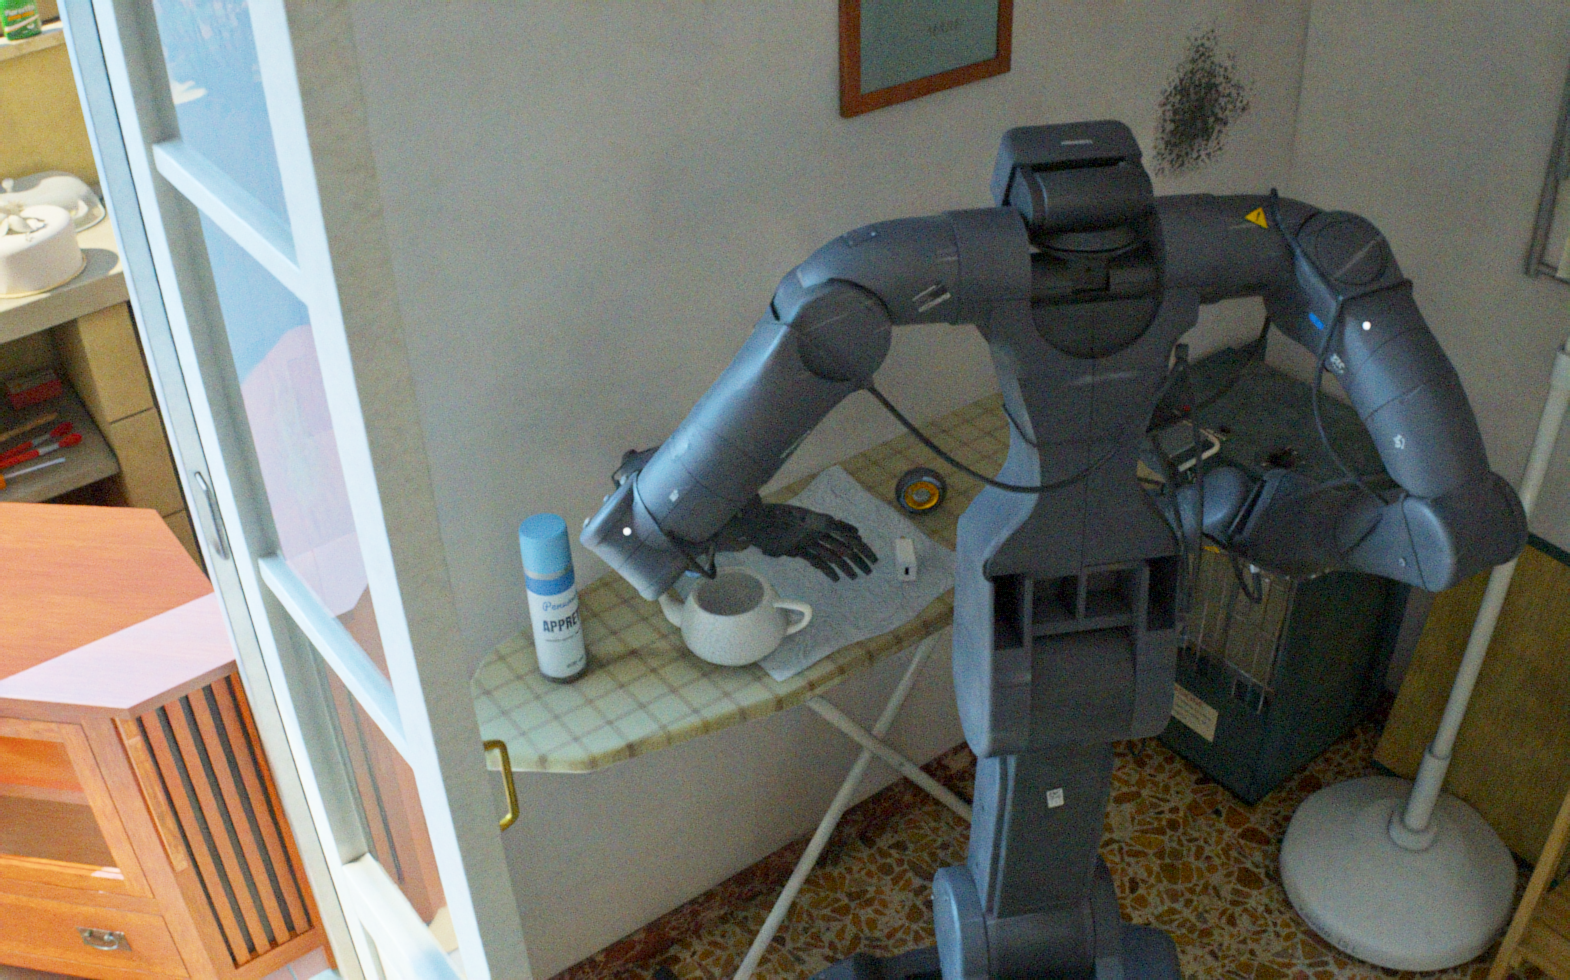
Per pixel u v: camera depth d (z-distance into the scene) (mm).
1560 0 2084
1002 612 1501
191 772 2151
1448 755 2375
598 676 1805
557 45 1657
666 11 1722
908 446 2197
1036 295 1320
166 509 3199
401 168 1611
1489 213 2331
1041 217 1291
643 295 1893
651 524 1339
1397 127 2417
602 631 1874
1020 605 1442
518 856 2223
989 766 1627
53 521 2322
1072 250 1316
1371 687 2784
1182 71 2333
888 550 1991
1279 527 1499
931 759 2786
